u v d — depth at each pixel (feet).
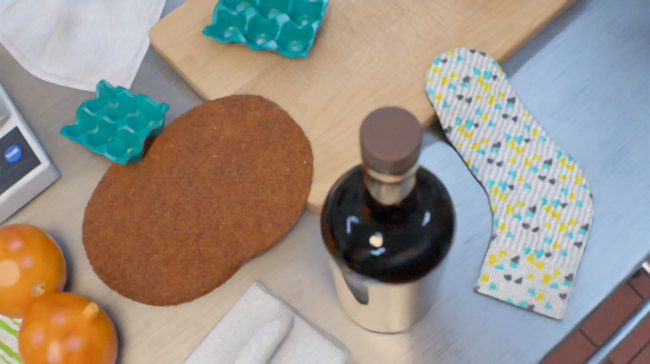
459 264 1.955
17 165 2.054
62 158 2.180
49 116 2.244
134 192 2.054
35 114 2.252
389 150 1.139
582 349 4.729
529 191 2.004
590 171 2.030
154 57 2.297
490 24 2.165
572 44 2.202
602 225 1.964
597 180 2.017
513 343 1.858
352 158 2.023
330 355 1.842
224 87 2.146
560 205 1.982
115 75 2.278
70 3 2.355
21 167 2.050
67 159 2.177
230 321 1.898
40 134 2.221
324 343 1.855
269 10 2.221
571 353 4.726
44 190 2.141
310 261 1.992
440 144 2.099
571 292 1.890
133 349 1.929
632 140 2.057
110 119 2.108
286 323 1.823
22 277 1.794
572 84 2.146
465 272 1.945
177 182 2.034
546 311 1.869
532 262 1.925
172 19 2.263
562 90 2.140
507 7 2.186
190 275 1.941
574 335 4.773
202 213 1.989
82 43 2.342
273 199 1.993
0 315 1.983
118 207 2.038
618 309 4.813
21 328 1.743
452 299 1.919
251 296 1.923
